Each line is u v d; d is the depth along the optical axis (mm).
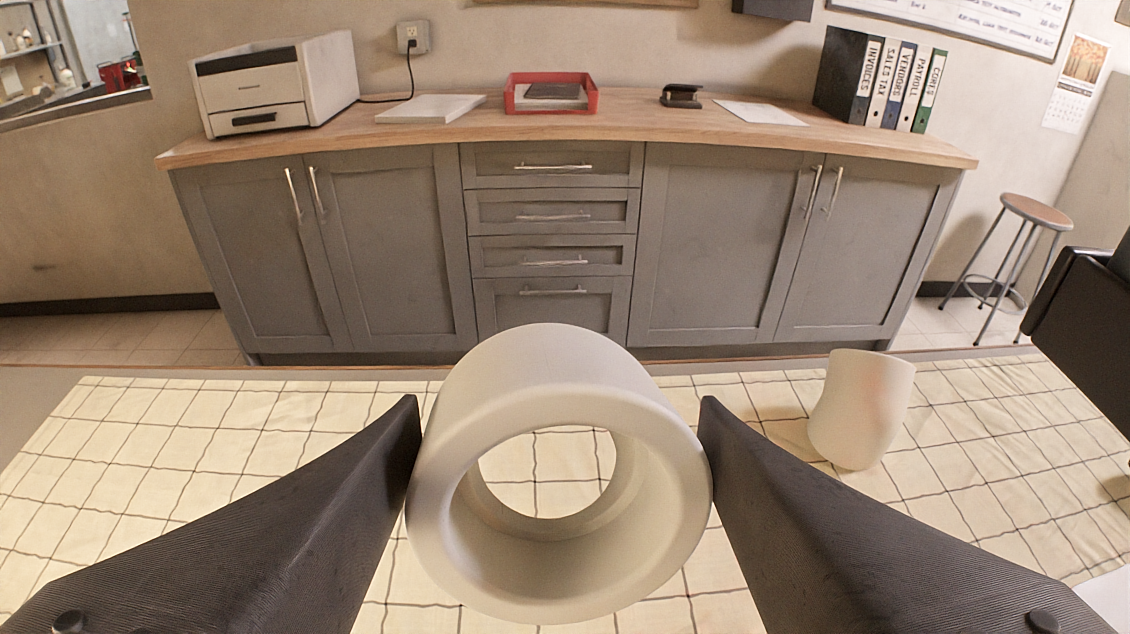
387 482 100
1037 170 1836
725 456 106
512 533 135
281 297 1488
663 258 1487
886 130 1404
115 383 413
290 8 1375
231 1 1328
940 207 1397
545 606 115
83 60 6243
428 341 1621
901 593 53
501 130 1181
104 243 1814
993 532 300
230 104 1147
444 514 102
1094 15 1380
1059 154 1782
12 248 1759
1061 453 354
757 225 1431
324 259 1409
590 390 97
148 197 1715
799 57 1573
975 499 326
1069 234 1876
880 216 1423
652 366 461
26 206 1647
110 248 1833
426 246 1418
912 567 58
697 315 1626
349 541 79
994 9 1415
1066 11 1385
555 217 1332
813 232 1443
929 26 1471
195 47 1399
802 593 65
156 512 305
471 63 1555
